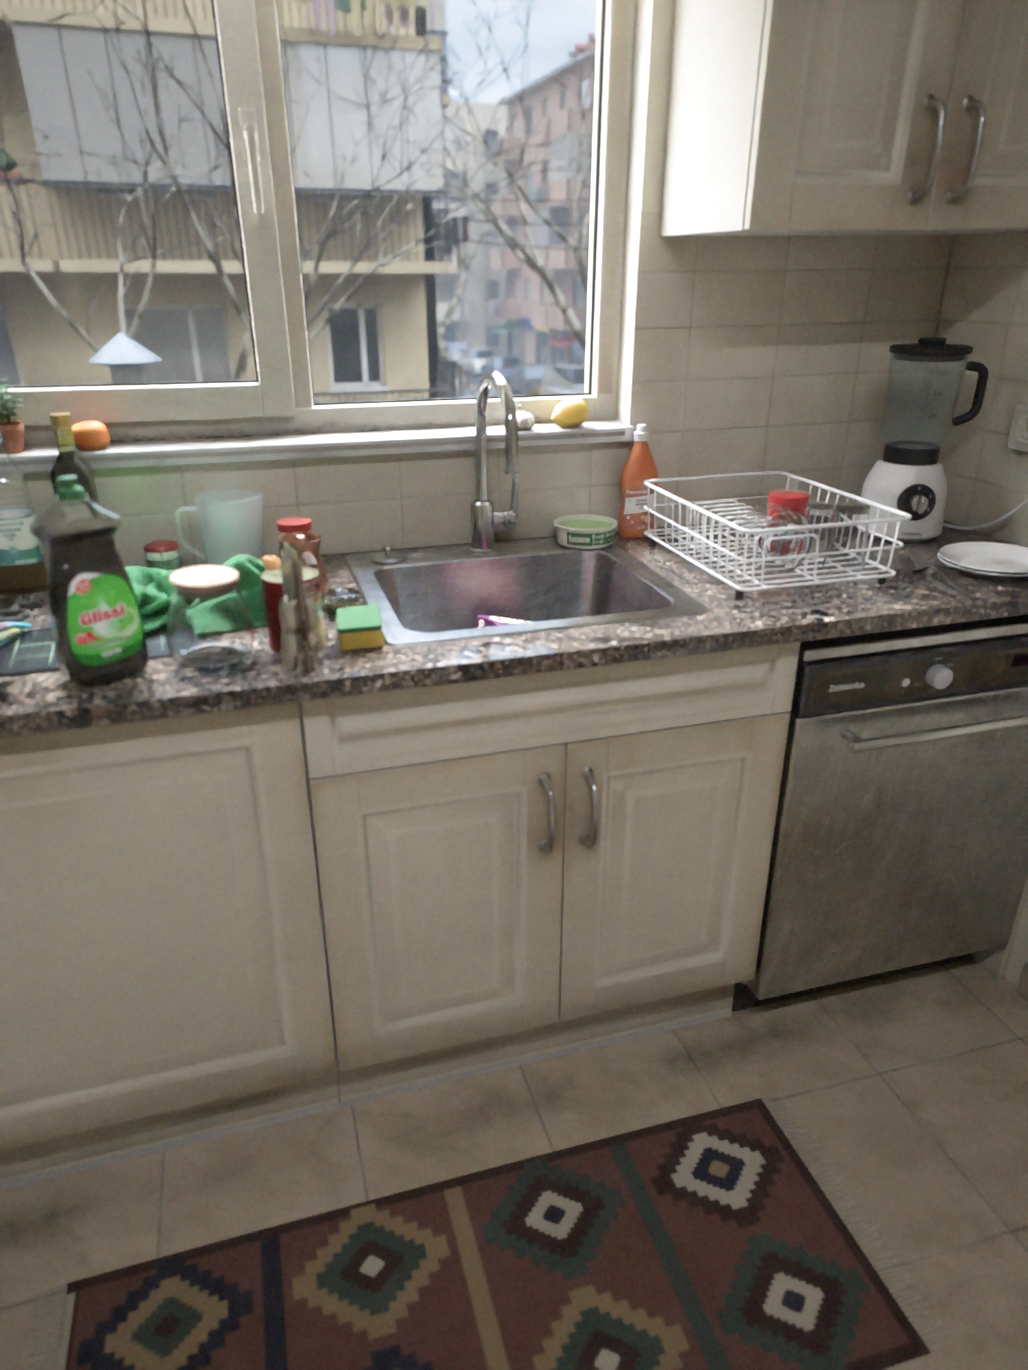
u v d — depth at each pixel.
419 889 1.508
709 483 2.002
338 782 1.385
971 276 1.901
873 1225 1.524
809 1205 1.551
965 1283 1.441
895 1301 1.414
